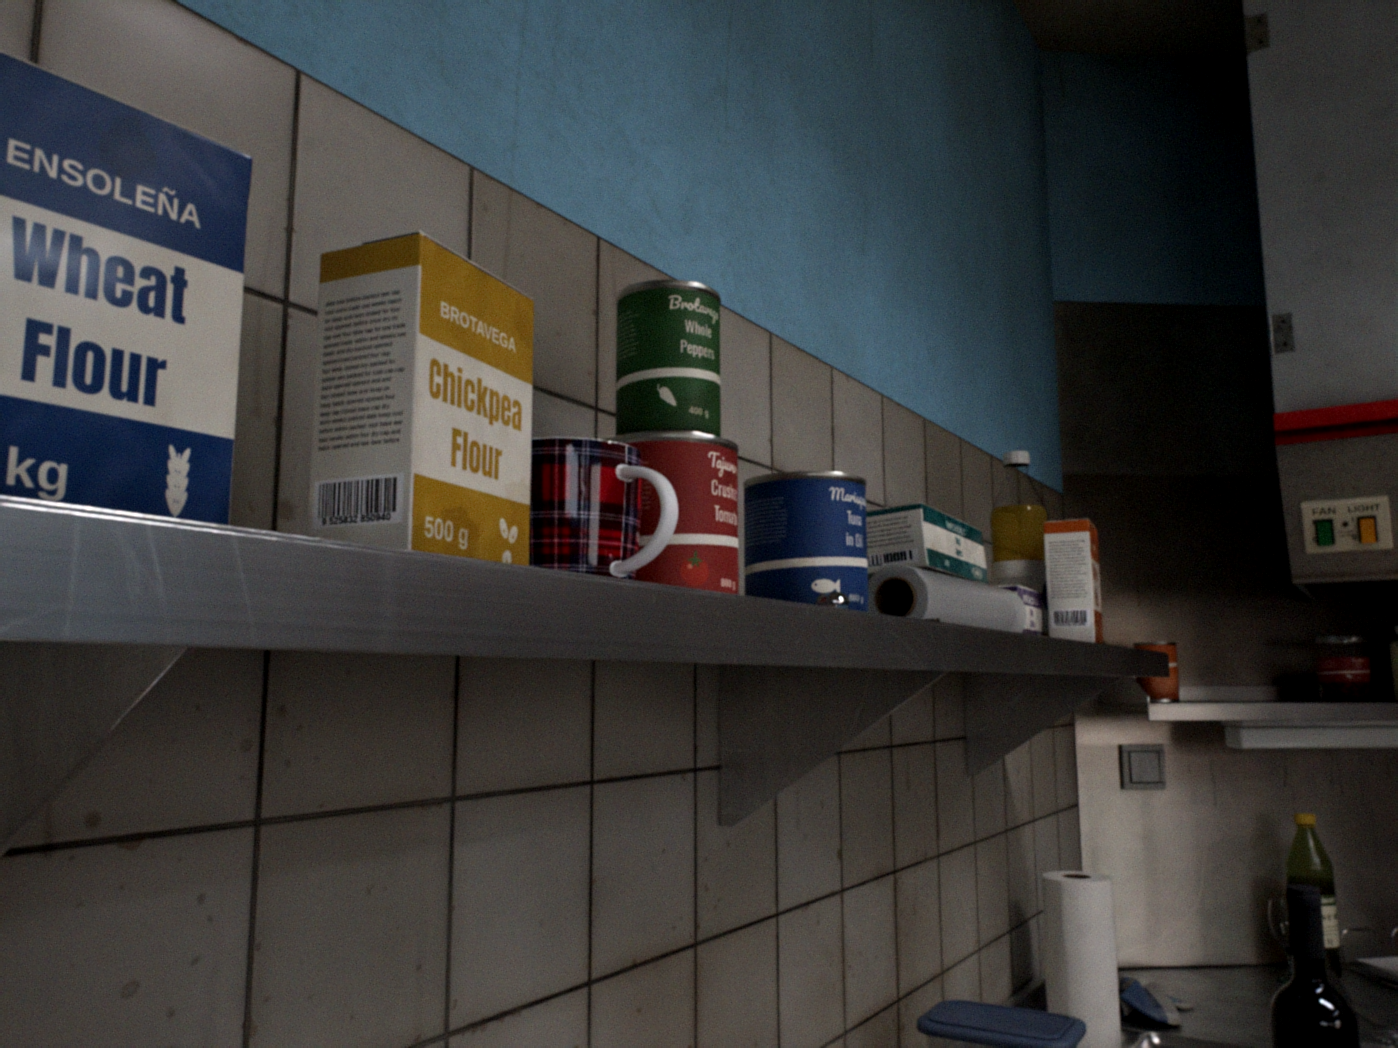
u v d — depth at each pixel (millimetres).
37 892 511
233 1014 589
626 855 891
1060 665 1056
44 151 385
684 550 705
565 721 840
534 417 837
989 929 1616
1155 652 1470
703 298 756
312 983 632
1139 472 2201
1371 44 1741
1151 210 2288
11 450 368
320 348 516
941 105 1729
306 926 632
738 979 1020
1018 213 2067
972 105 1871
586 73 930
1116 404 2217
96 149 399
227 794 596
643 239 984
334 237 688
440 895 720
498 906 764
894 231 1512
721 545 721
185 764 577
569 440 615
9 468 367
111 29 575
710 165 1096
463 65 801
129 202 407
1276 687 2154
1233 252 2289
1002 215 1974
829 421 1285
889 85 1541
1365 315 1700
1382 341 1684
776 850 1100
